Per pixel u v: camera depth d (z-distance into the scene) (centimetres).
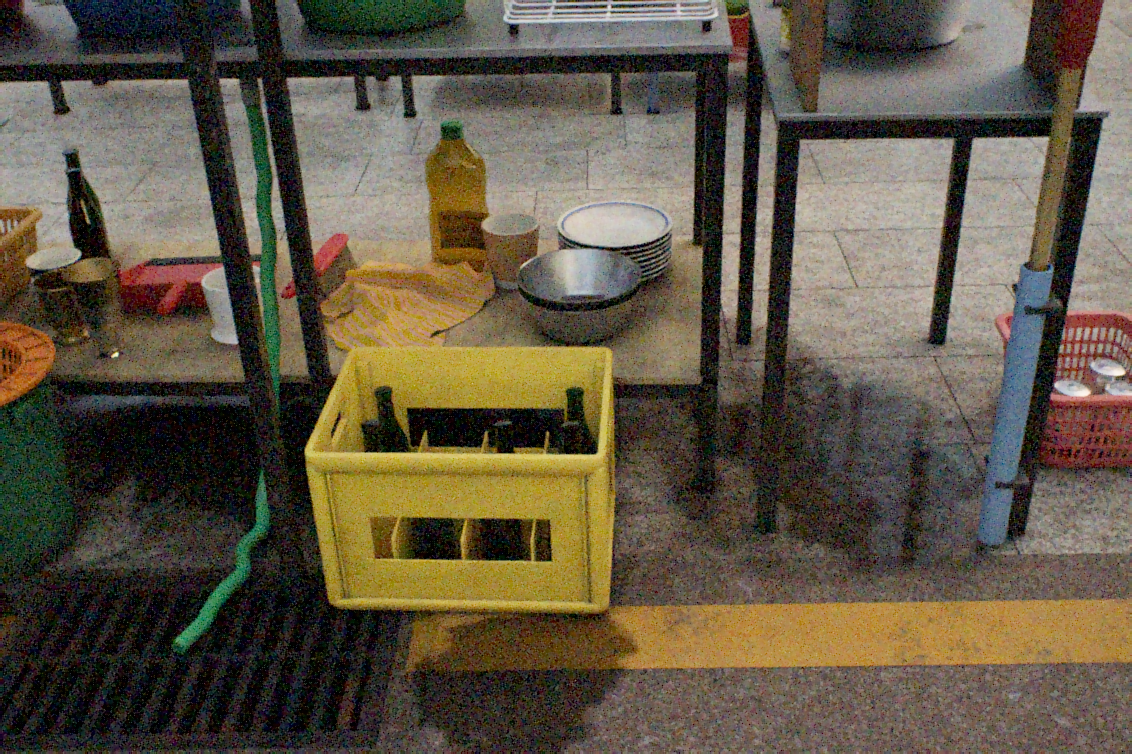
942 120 154.8
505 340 200.8
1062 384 200.7
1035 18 165.6
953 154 219.9
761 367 232.3
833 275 265.5
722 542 186.8
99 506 200.8
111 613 177.7
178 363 198.0
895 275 264.4
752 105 216.7
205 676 169.0
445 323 205.6
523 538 179.4
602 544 166.4
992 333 240.5
